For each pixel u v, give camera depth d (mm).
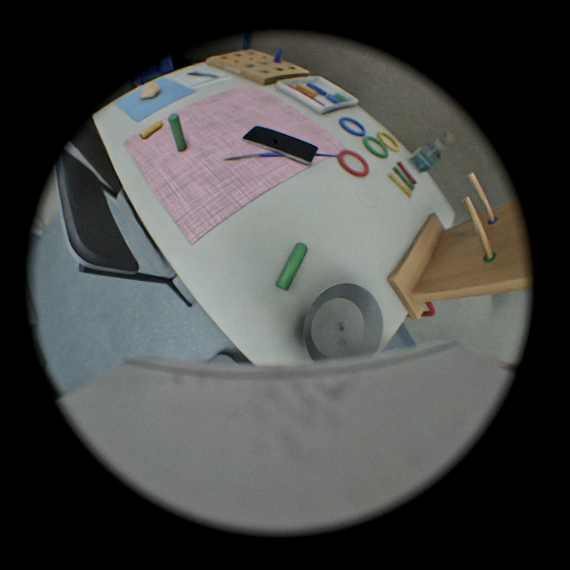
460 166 296
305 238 289
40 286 681
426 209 366
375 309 269
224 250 265
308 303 276
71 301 758
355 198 320
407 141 381
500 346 423
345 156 335
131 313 857
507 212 152
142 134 243
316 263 286
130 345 829
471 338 582
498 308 392
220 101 305
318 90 355
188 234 256
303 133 324
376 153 347
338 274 291
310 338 260
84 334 757
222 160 282
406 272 296
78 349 727
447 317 680
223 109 302
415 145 370
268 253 275
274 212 286
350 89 363
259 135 290
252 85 333
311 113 345
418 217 353
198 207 264
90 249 207
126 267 303
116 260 275
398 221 335
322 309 274
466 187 319
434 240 328
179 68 516
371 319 275
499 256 139
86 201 245
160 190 255
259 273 269
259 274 269
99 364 756
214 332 936
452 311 635
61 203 165
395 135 396
